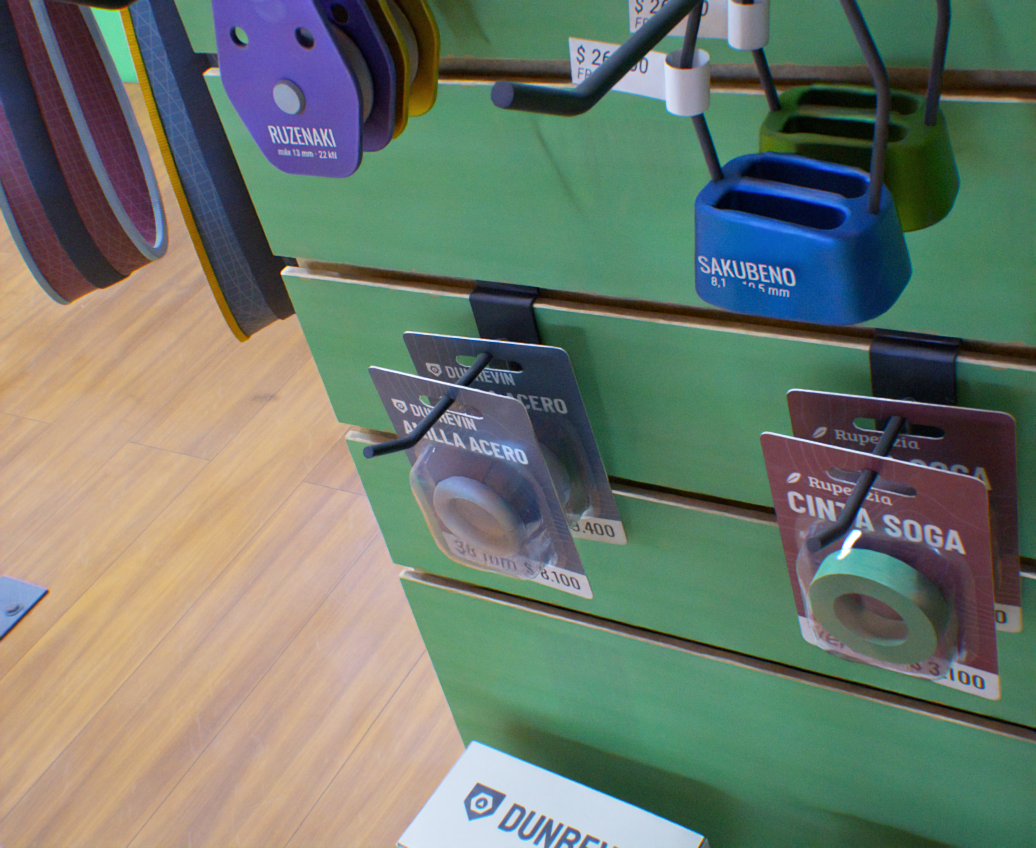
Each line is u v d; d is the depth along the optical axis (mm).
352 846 1560
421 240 568
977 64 402
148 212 840
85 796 1709
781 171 372
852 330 503
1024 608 531
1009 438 460
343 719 1713
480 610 728
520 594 700
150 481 2204
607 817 716
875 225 344
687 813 756
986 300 452
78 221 768
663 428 568
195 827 1632
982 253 441
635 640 675
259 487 2127
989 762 600
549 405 569
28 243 772
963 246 443
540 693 752
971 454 473
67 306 2736
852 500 445
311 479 2113
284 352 2418
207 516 2099
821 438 500
